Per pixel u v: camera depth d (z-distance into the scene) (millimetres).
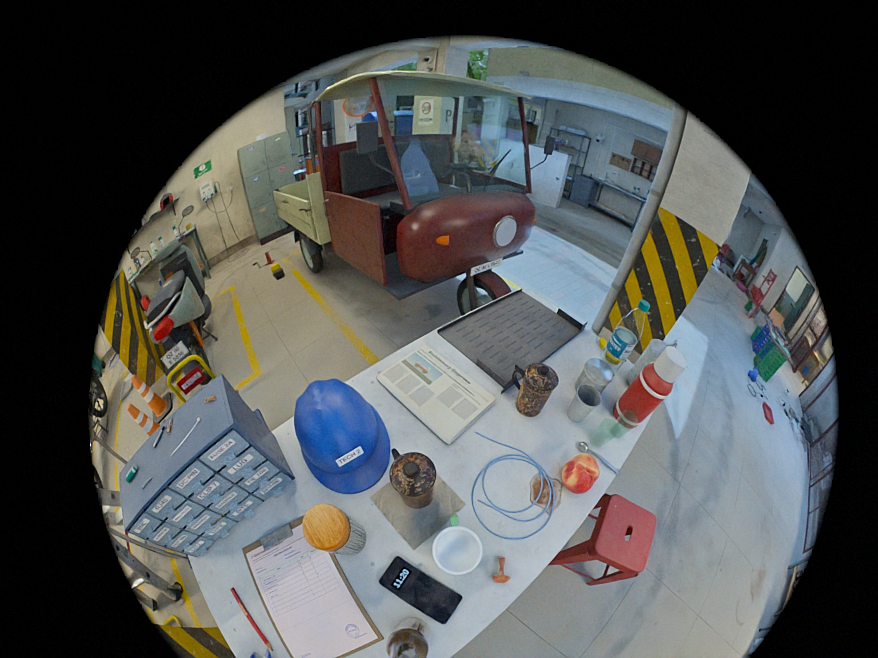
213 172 1608
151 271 1764
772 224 2891
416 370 766
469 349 838
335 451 523
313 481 582
